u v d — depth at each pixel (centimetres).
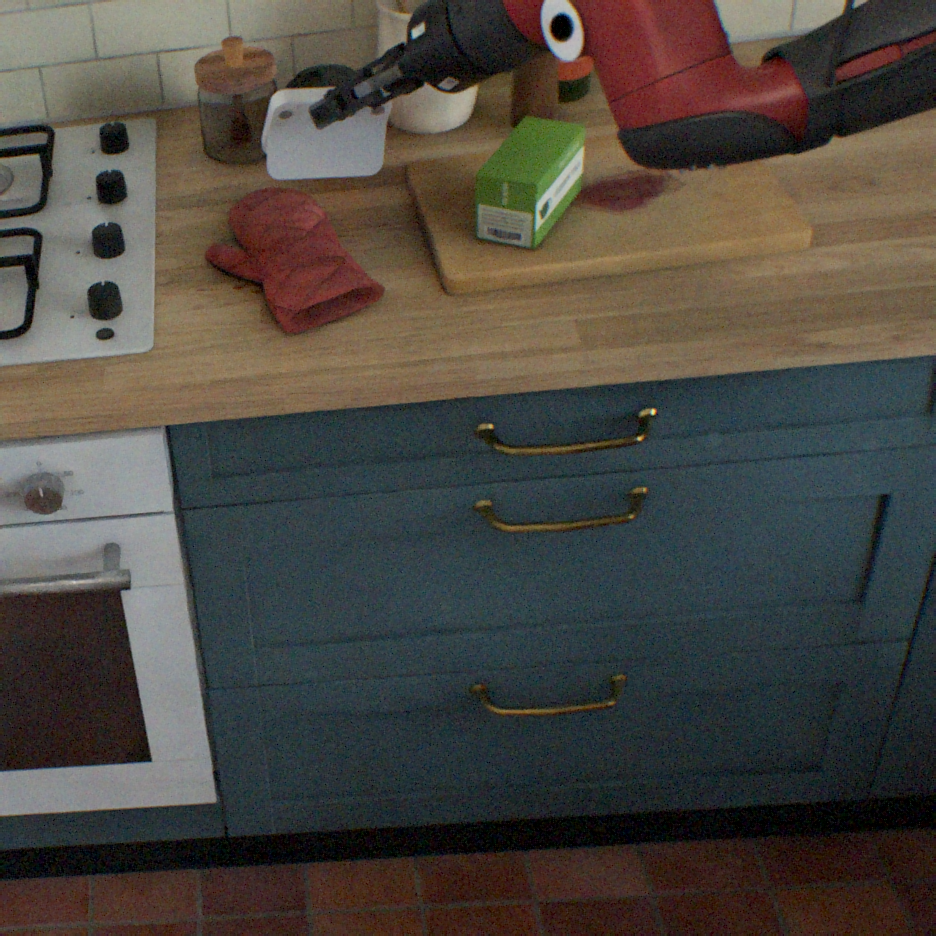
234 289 160.6
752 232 151.0
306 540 165.5
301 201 165.3
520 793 191.7
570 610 171.9
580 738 185.8
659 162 104.7
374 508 162.2
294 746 188.7
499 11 109.6
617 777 190.2
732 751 186.3
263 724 186.3
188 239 169.7
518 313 150.0
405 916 204.1
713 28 101.7
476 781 191.7
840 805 200.9
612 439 150.2
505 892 204.6
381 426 156.1
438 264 156.4
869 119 99.9
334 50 189.4
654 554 166.0
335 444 157.8
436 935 201.2
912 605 168.4
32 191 182.1
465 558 167.4
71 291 163.8
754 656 174.5
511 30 109.9
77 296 162.9
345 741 187.7
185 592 165.6
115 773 185.5
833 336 141.4
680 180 160.2
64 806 190.0
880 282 145.4
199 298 160.3
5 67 192.5
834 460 155.8
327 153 132.5
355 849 210.8
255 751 188.3
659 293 149.2
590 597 170.5
